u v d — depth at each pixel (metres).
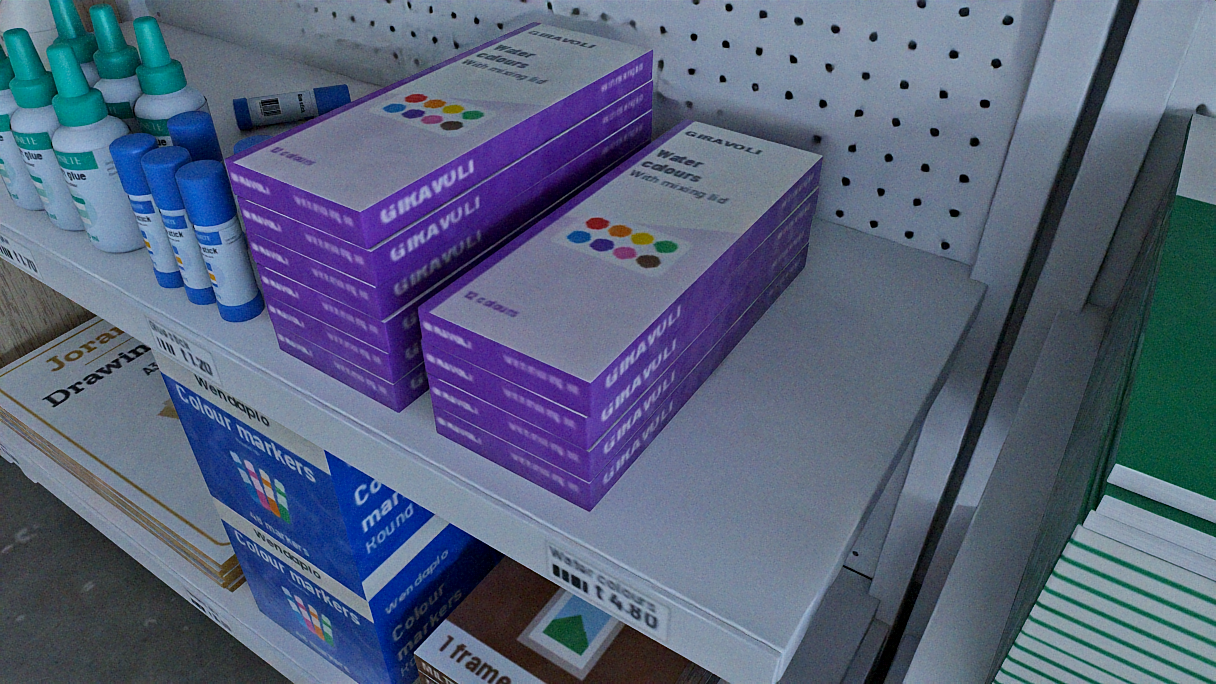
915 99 0.533
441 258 0.434
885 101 0.544
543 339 0.370
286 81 0.808
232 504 0.633
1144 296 0.341
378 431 0.439
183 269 0.508
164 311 0.518
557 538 0.388
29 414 0.878
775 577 0.371
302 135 0.436
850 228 0.606
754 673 0.355
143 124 0.561
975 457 0.625
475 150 0.428
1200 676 0.255
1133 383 0.266
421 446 0.431
